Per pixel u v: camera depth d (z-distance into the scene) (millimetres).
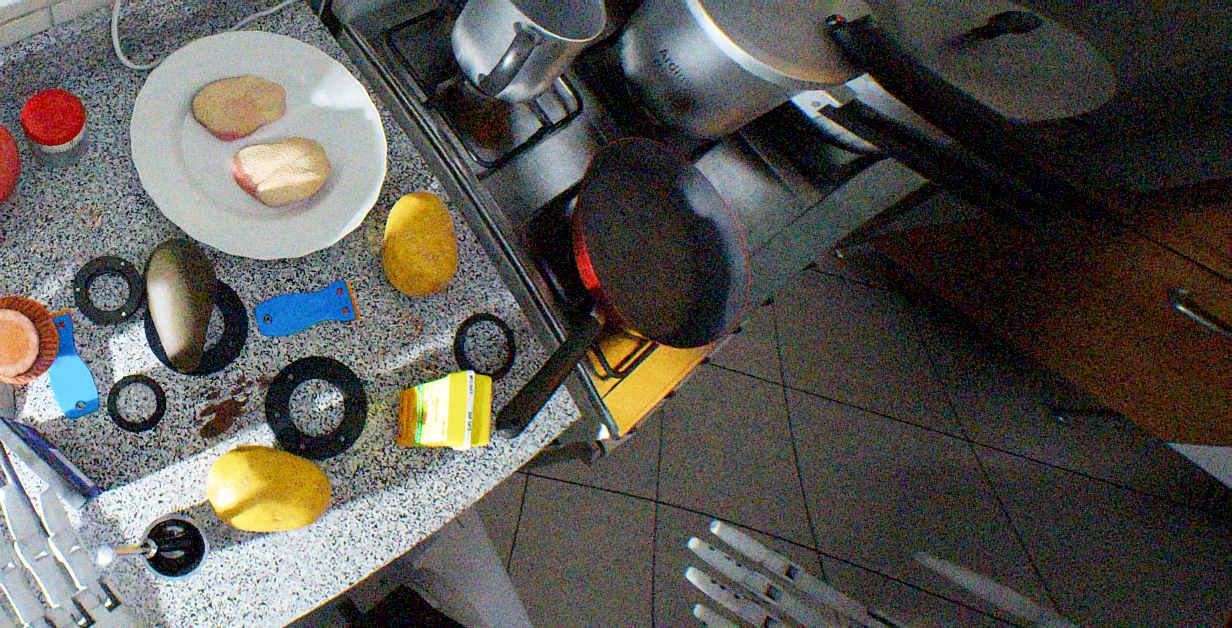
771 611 1158
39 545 314
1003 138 444
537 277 618
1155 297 1135
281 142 621
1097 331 1201
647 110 697
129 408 552
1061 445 1319
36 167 648
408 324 581
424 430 481
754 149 687
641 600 1170
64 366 559
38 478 526
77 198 634
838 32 488
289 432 536
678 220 596
